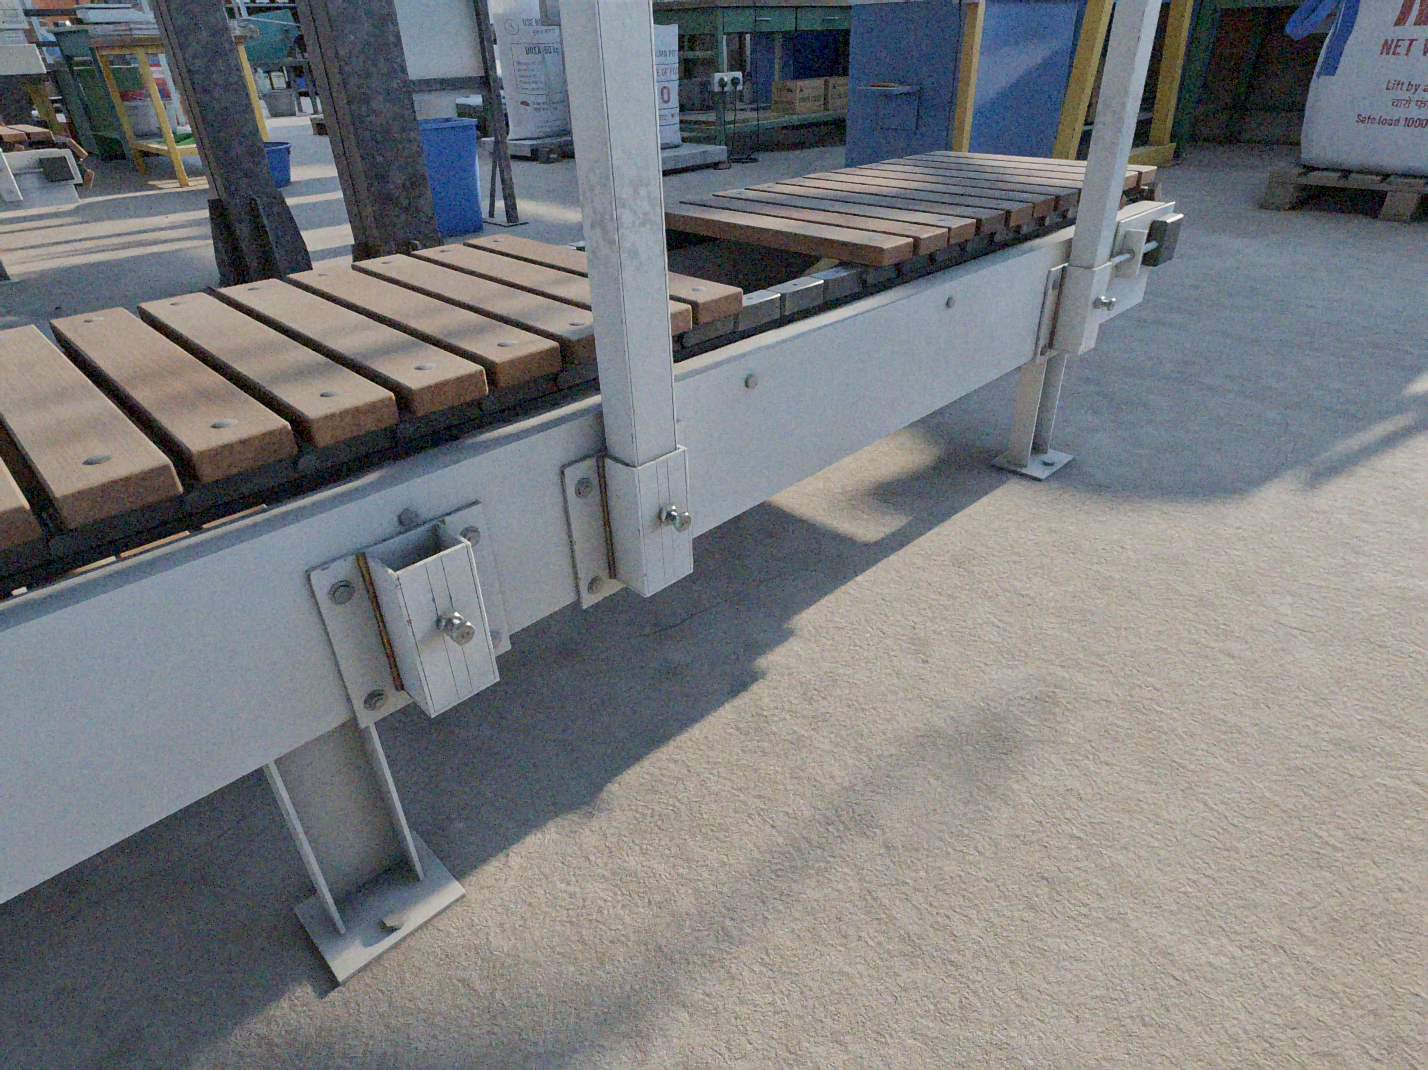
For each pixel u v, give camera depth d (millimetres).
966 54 3207
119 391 653
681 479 756
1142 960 704
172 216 4014
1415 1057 633
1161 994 679
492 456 667
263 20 9021
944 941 723
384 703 664
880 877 780
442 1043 661
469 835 834
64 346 795
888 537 1301
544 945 730
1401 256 2716
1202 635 1073
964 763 898
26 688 492
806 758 910
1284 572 1190
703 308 819
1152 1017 663
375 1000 692
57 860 539
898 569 1223
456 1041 662
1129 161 4236
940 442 1594
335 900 764
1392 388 1763
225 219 2601
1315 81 3313
